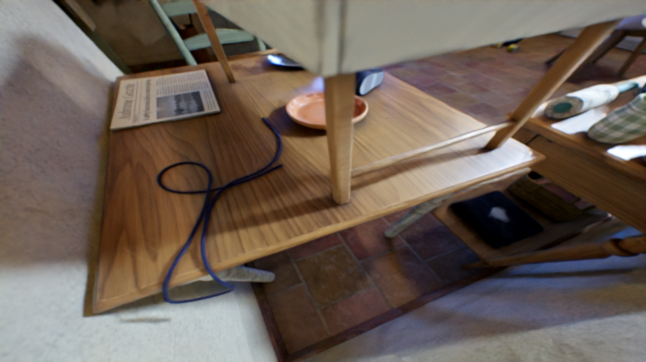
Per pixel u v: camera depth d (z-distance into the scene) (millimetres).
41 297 202
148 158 364
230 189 316
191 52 2089
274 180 326
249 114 448
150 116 440
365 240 995
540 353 286
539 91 267
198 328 386
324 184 319
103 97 508
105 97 517
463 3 107
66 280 229
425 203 583
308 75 566
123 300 226
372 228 1035
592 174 388
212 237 266
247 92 511
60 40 465
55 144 309
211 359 374
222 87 530
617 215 387
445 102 1776
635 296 329
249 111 456
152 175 338
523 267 723
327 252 961
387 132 399
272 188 316
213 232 271
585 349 263
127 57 2096
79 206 291
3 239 198
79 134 366
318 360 591
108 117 481
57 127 329
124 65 2083
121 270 242
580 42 220
